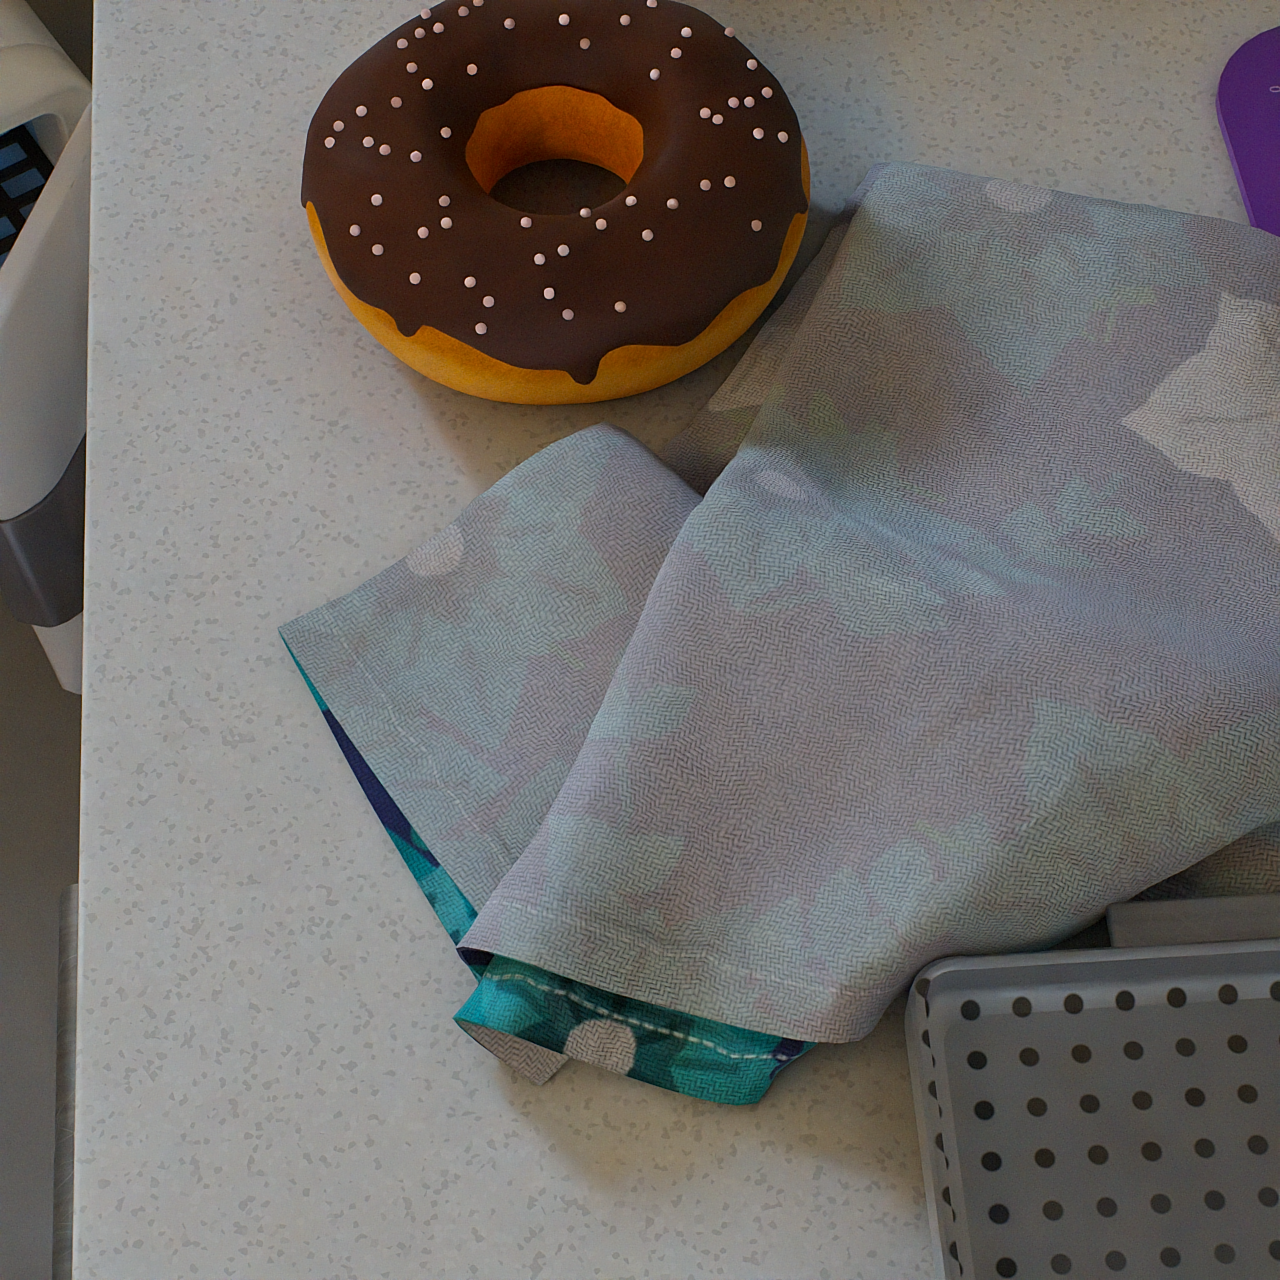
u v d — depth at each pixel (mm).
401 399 482
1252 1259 383
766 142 465
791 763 409
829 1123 402
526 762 434
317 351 489
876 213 481
